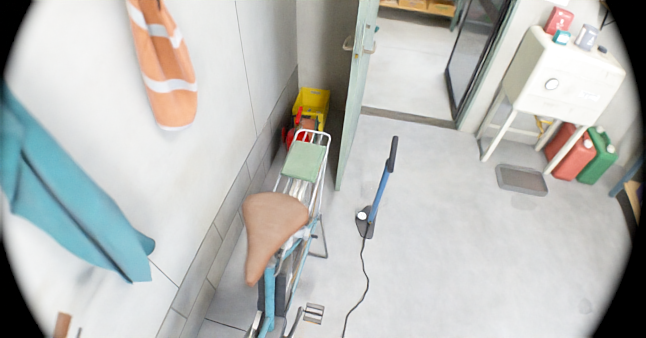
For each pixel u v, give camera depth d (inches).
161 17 23.18
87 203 20.01
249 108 59.19
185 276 44.66
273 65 68.74
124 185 28.91
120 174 28.09
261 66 61.29
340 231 68.56
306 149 45.75
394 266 63.07
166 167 35.76
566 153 77.55
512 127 89.19
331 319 55.24
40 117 18.52
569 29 63.62
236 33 47.22
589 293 57.45
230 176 56.13
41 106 18.43
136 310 33.41
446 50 136.03
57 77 19.30
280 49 71.57
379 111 100.61
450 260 64.21
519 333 52.88
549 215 72.89
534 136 89.39
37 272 19.37
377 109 101.35
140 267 28.05
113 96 25.38
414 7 149.09
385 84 112.71
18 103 13.97
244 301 56.92
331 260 63.61
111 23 23.21
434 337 53.04
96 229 21.76
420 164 84.25
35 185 16.33
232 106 51.28
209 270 53.39
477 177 81.52
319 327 54.15
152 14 24.57
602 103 61.22
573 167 77.14
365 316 55.77
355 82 51.07
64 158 17.70
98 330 26.93
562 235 68.60
